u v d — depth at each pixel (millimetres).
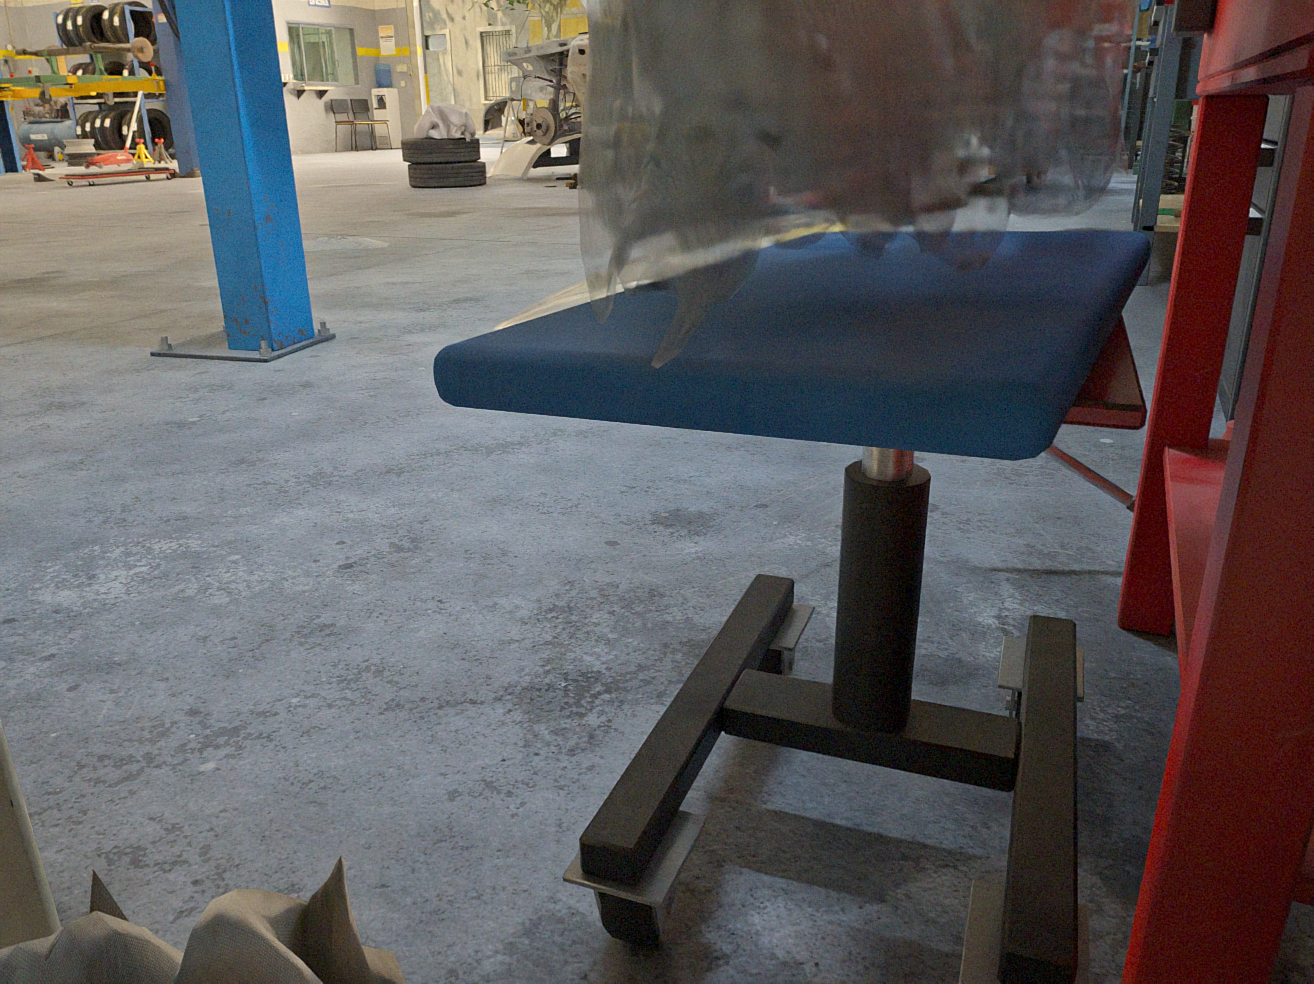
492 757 898
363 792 853
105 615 1163
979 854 771
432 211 5947
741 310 496
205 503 1498
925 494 692
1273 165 1255
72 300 3226
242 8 2189
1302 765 418
